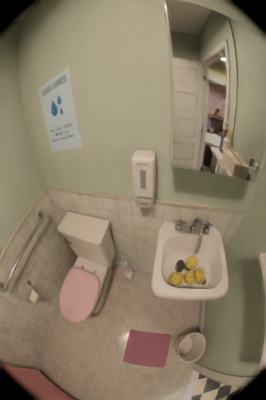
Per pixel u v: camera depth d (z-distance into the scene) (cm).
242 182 49.7
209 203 64.4
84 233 87.8
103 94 46.5
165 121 47.9
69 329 89.3
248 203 54.4
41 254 91.1
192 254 75.5
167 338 82.7
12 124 49.4
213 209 64.8
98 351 75.7
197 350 56.3
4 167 50.6
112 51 33.3
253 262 40.9
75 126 58.5
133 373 58.0
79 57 35.4
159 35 25.5
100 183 78.0
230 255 70.1
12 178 59.5
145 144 56.6
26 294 64.3
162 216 80.0
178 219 77.8
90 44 31.1
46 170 85.4
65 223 95.7
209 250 69.1
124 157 63.5
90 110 52.1
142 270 135.9
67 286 88.7
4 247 51.0
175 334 84.5
